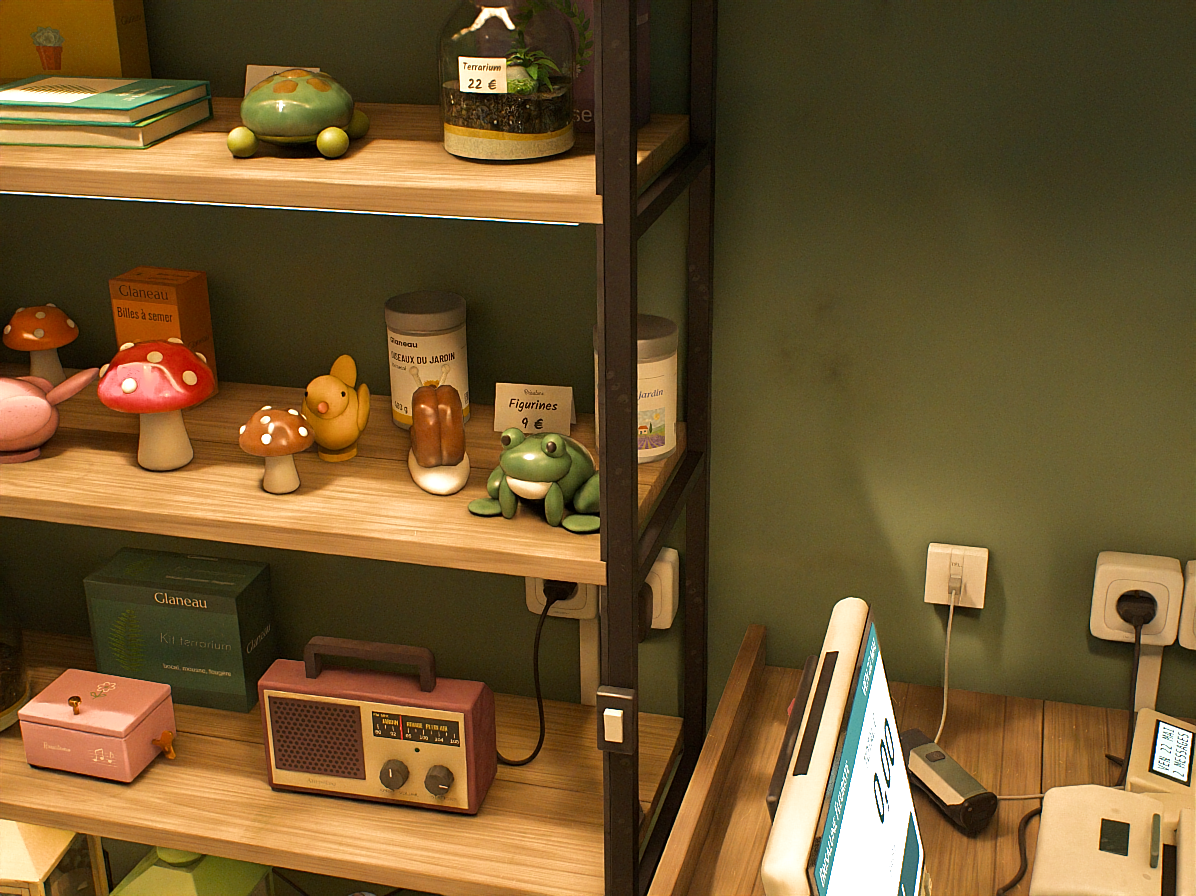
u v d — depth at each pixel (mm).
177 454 1566
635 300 1287
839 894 872
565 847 1588
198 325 1713
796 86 1532
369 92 1653
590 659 1825
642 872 1588
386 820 1634
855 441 1651
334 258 1735
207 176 1337
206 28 1675
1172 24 1423
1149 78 1444
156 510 1483
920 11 1476
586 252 1654
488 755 1656
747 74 1541
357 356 1773
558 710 1824
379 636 1906
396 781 1614
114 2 1588
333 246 1730
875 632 1079
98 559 1978
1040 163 1498
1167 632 1594
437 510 1473
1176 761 1470
